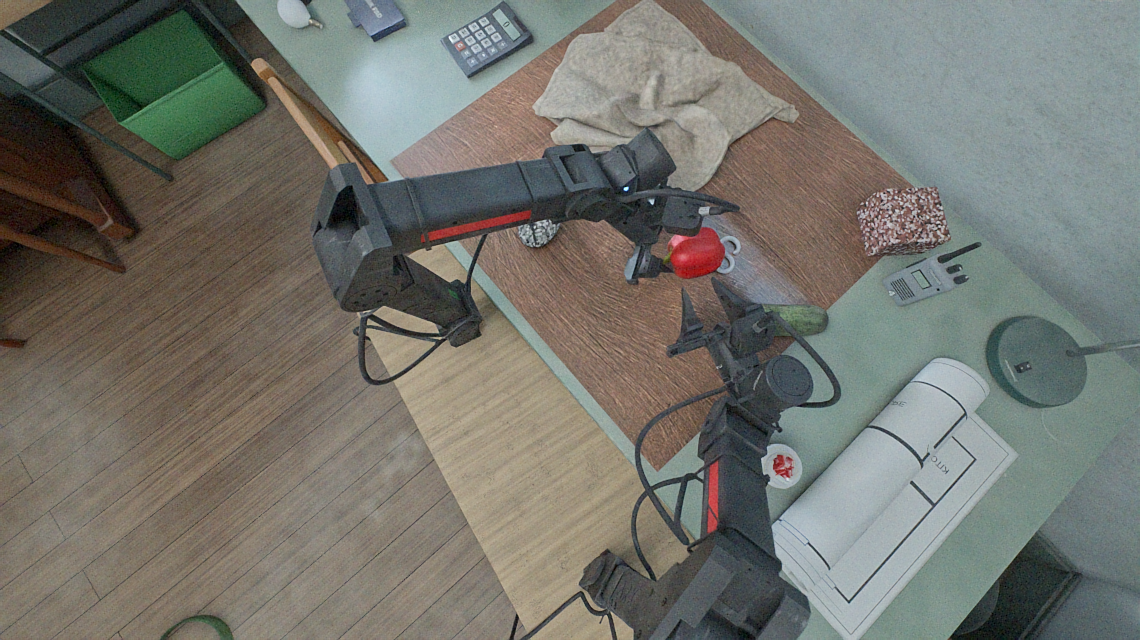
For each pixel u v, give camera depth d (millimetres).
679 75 785
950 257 624
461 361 759
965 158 745
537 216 451
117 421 1415
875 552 651
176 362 1460
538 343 717
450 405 741
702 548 340
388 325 494
